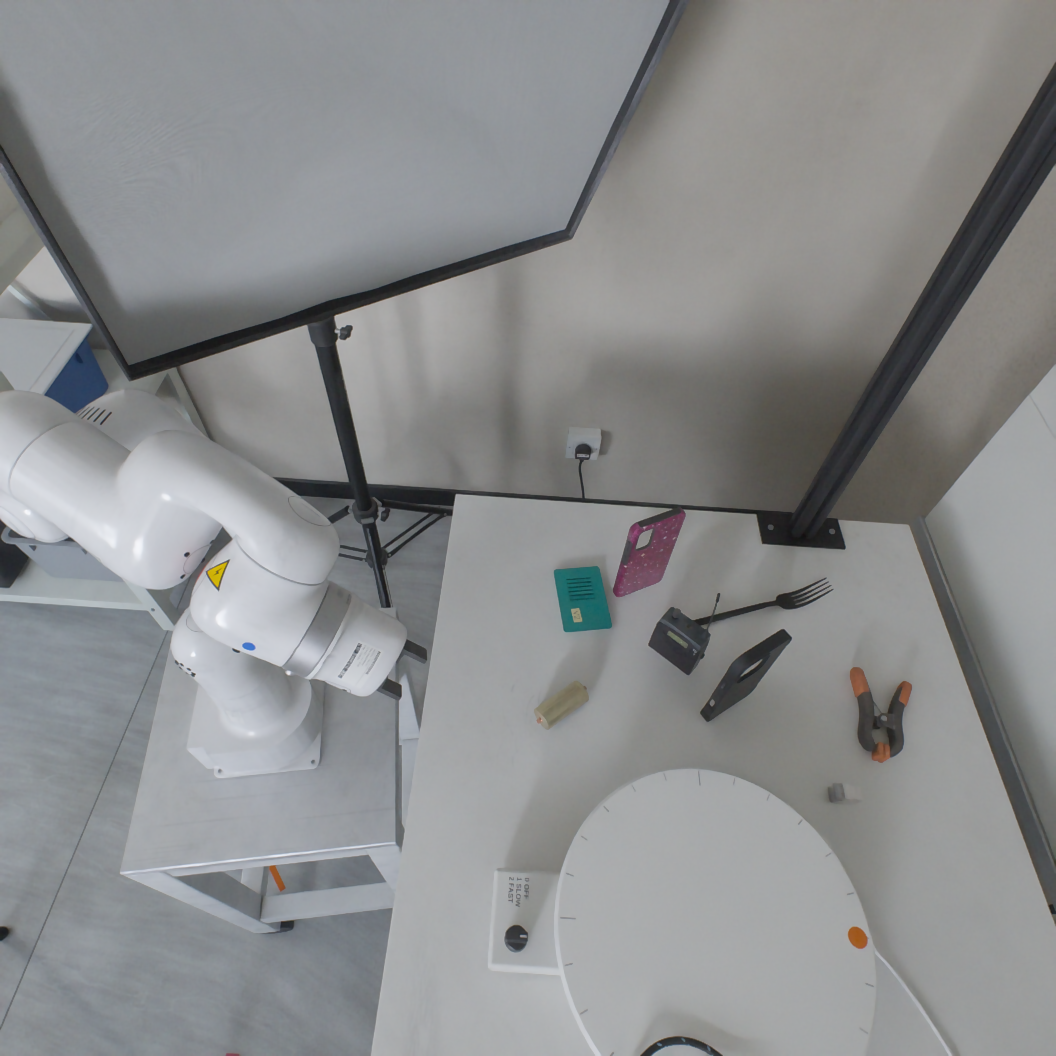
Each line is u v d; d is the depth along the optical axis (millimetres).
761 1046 581
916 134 1116
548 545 958
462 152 657
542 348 1502
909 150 1136
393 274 778
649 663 854
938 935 684
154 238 559
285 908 1145
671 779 715
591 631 878
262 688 745
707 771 721
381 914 1326
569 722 803
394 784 849
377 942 1298
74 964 1257
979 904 703
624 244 1297
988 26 995
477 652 853
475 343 1501
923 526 1145
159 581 518
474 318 1449
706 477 1810
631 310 1412
